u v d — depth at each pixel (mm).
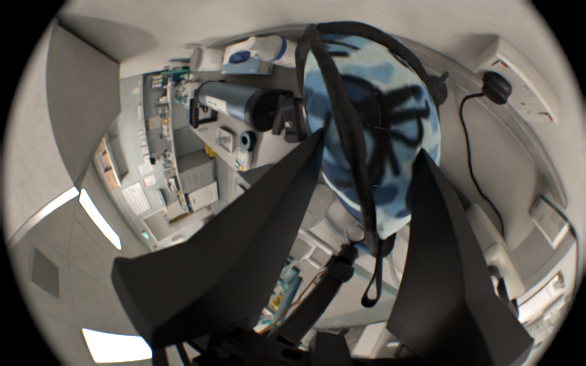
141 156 1757
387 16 92
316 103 60
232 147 619
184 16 113
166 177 2112
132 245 1699
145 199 2157
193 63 353
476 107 121
